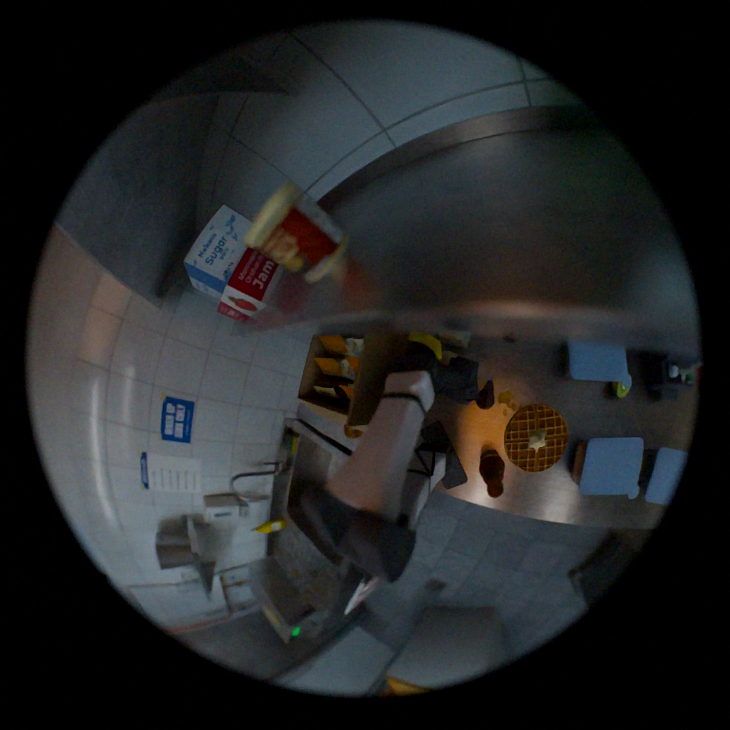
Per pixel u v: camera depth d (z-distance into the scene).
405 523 0.134
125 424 0.261
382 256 0.119
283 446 0.843
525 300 0.053
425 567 0.783
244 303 0.286
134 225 0.085
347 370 0.540
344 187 0.227
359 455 0.154
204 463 0.518
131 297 0.275
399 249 0.109
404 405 0.190
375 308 0.106
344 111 0.095
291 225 0.115
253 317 0.340
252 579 0.477
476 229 0.075
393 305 0.098
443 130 0.096
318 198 0.266
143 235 0.120
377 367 0.311
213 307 0.555
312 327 0.165
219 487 0.553
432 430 0.455
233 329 0.554
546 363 0.311
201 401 0.537
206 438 0.542
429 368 0.229
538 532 0.463
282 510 0.757
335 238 0.144
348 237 0.159
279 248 0.129
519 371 0.357
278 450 0.823
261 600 0.367
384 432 0.168
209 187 0.202
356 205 0.195
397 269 0.105
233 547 0.515
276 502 0.783
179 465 0.422
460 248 0.079
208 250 0.189
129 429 0.272
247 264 0.241
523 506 0.233
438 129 0.097
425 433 0.465
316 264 0.152
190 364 0.500
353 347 0.560
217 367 0.592
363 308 0.113
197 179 0.164
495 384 0.392
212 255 0.197
